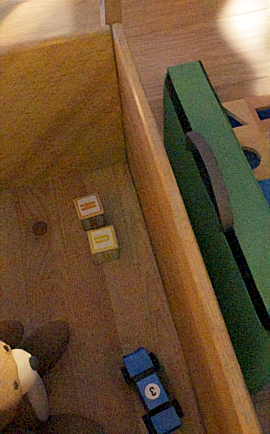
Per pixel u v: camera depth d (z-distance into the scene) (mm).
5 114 693
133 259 758
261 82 989
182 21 1094
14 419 544
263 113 832
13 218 807
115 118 754
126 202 810
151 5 1127
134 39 1073
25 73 641
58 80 664
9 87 654
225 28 1075
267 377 589
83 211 759
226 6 1111
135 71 578
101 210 758
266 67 1009
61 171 832
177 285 573
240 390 394
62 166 821
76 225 793
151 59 1039
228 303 567
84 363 682
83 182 835
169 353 683
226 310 587
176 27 1086
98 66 661
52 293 737
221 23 1084
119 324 707
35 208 814
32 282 748
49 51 621
